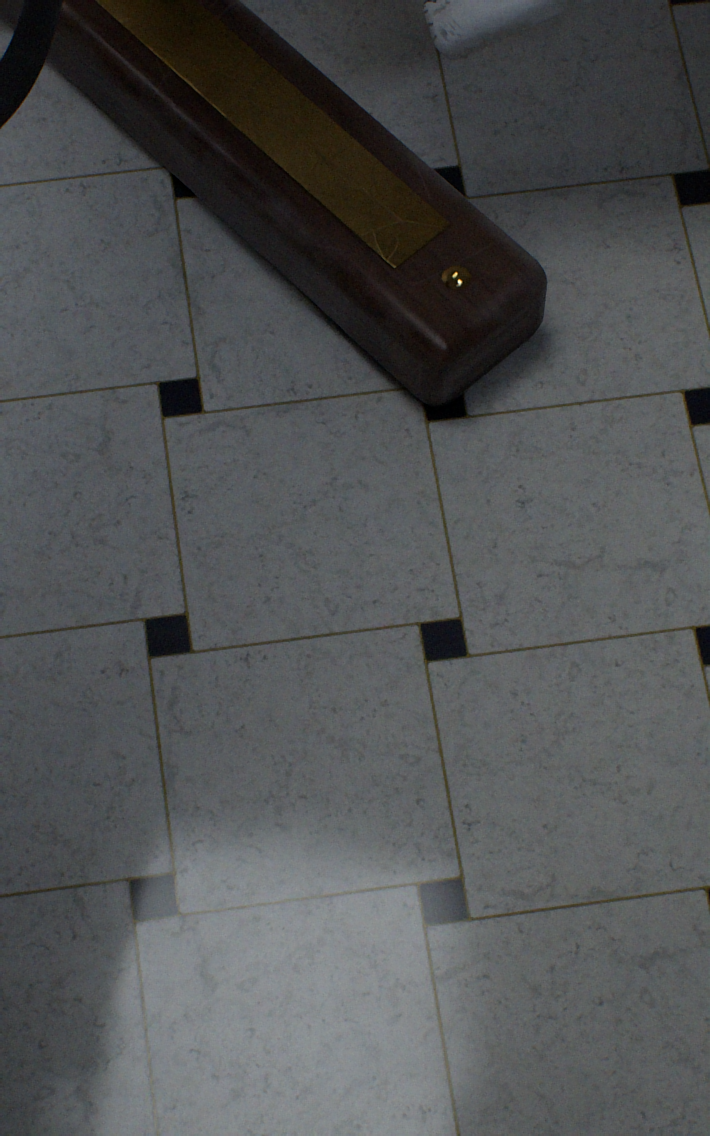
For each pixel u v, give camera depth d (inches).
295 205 24.41
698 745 23.11
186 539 23.99
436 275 24.07
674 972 22.17
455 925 22.34
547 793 22.90
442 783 22.93
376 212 24.35
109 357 24.86
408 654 23.49
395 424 24.56
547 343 24.97
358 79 26.36
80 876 22.51
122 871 22.54
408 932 22.31
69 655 23.46
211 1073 21.74
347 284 24.15
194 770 22.97
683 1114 21.62
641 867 22.59
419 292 23.99
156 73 25.08
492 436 24.51
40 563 23.87
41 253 25.39
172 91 24.99
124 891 22.46
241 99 24.92
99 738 23.09
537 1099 21.67
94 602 23.70
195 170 25.09
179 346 24.92
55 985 22.07
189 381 24.75
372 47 26.54
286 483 24.26
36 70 18.35
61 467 24.32
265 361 24.86
